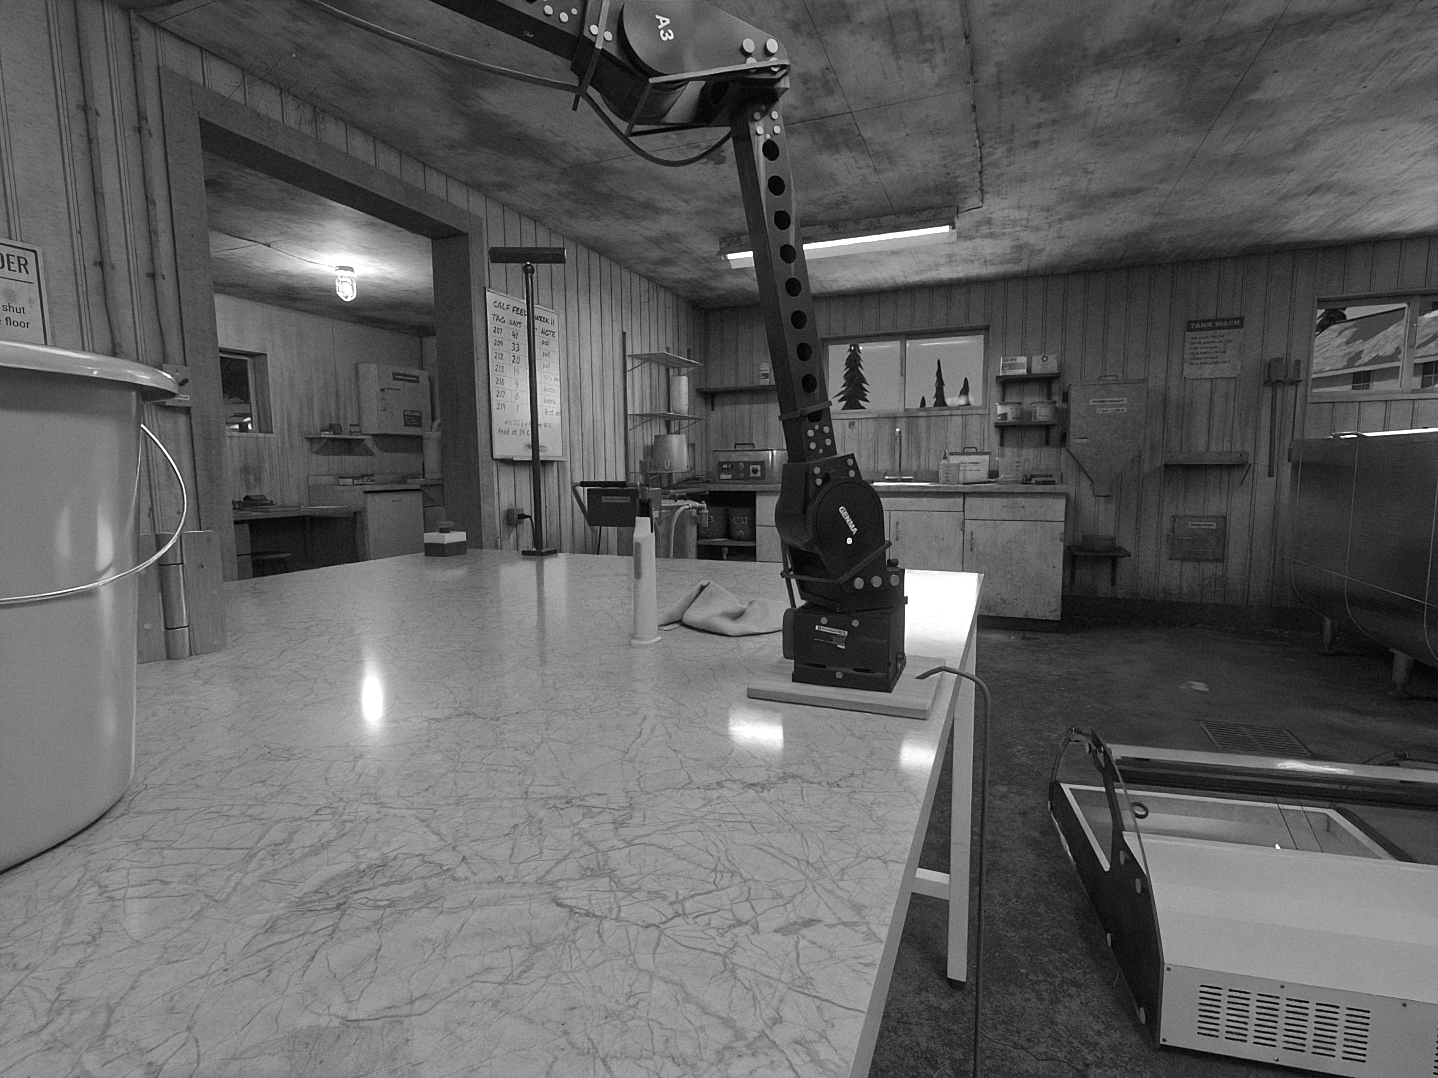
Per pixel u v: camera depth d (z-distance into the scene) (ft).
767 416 17.624
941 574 4.317
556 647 2.657
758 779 1.527
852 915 1.065
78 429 1.227
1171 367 14.329
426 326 19.827
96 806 1.329
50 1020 0.879
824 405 2.001
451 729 1.836
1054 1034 4.175
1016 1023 4.258
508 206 10.757
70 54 5.759
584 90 1.744
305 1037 0.848
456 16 6.221
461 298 10.131
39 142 5.591
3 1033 0.860
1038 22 6.376
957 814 4.416
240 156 7.474
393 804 1.430
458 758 1.652
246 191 10.096
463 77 7.193
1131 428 13.771
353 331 19.238
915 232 11.231
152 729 1.858
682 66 1.669
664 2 1.638
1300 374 13.385
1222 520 14.208
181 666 2.449
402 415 19.944
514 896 1.120
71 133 5.779
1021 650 12.680
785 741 1.736
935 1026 4.240
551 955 0.984
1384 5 6.208
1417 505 8.469
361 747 1.723
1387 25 6.493
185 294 6.570
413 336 21.185
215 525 6.882
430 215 9.310
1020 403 14.943
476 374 10.209
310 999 0.908
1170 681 10.827
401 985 0.931
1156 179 9.960
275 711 1.985
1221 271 13.847
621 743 1.732
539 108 7.823
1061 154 9.109
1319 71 7.241
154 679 2.301
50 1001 0.911
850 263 13.959
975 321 15.609
